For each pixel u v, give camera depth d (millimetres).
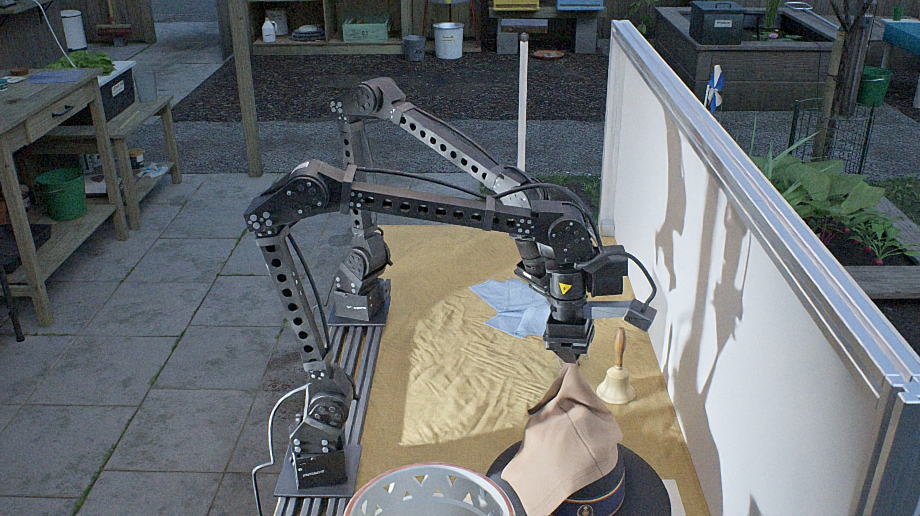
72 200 3823
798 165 2962
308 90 6661
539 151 5255
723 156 1250
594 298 2115
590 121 5815
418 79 6927
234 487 2515
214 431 2761
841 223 3091
